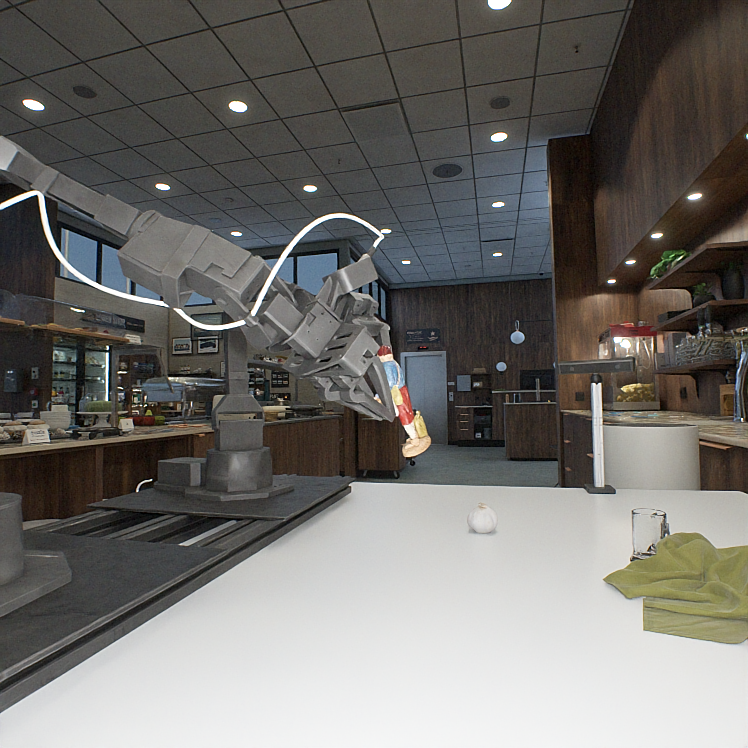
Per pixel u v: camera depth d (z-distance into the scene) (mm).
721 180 2369
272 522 740
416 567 624
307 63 3855
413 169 5710
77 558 526
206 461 918
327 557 669
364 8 3301
